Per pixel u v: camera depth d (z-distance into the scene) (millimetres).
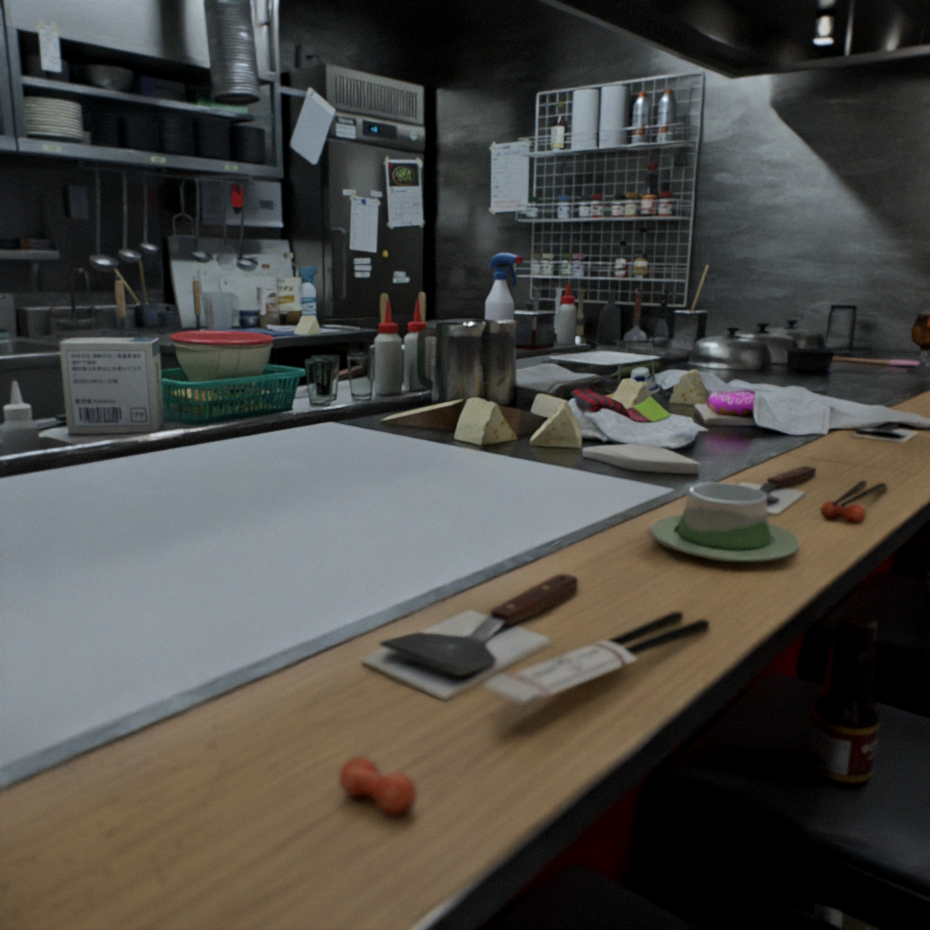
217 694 574
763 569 832
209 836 436
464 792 476
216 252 3377
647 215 3416
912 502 1078
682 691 592
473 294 4190
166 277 3568
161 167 3432
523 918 809
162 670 612
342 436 1425
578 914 812
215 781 482
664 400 1875
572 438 1377
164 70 3215
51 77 2941
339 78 3777
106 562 824
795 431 1523
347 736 529
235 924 379
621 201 3441
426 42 4107
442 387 1668
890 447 1405
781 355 2636
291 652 636
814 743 1023
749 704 1213
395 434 1464
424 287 4387
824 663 1500
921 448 1401
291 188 3928
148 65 3135
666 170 3446
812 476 1179
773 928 1012
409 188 4135
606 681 604
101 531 916
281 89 3409
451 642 643
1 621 689
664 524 921
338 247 3861
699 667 628
